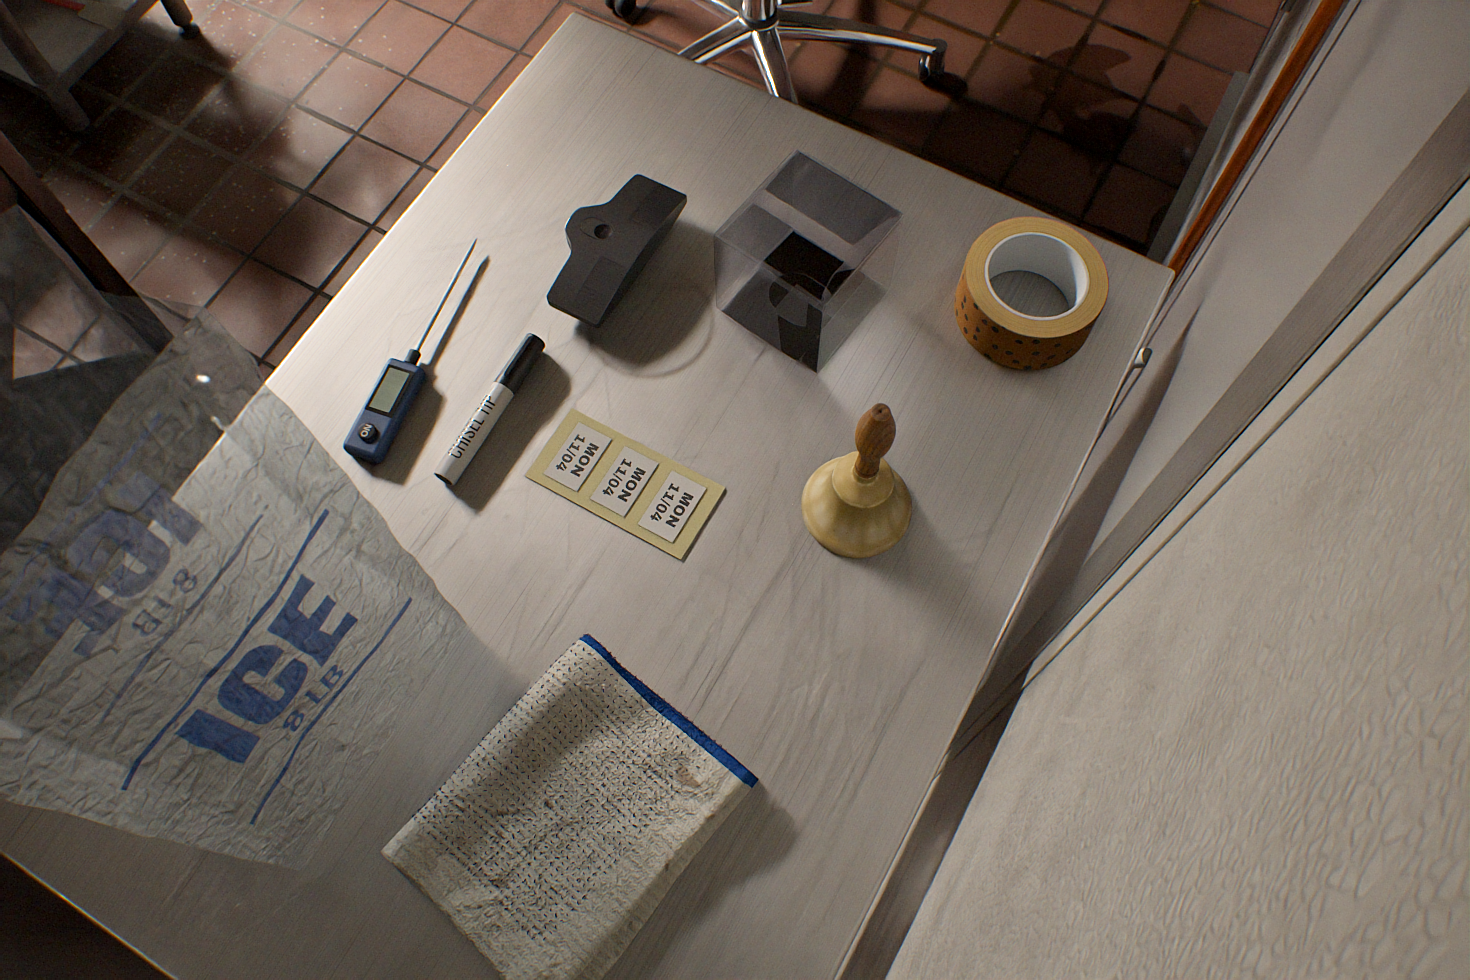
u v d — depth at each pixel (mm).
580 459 859
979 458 860
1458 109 353
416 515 844
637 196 924
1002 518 840
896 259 932
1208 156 2067
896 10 2218
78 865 743
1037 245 893
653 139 984
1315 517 313
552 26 2207
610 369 892
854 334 904
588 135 986
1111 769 405
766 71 1958
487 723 781
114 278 1505
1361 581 252
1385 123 499
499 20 2215
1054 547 1183
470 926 714
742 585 820
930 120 2106
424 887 722
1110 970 288
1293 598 296
